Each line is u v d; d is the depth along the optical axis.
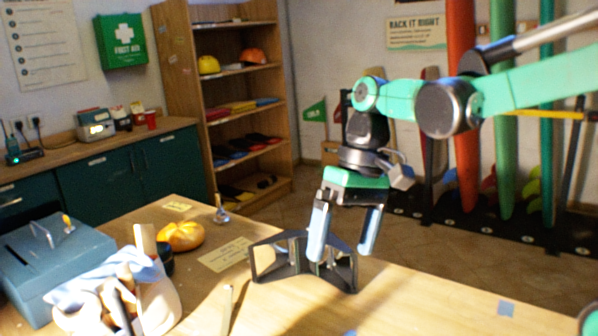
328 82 3.522
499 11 1.901
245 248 0.776
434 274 1.993
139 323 0.526
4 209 1.662
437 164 2.656
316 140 3.850
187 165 2.441
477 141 2.575
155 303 0.539
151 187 2.264
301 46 3.594
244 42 3.182
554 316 0.476
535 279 1.809
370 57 3.143
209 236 0.844
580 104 1.687
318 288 0.621
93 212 2.007
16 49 1.947
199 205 1.019
